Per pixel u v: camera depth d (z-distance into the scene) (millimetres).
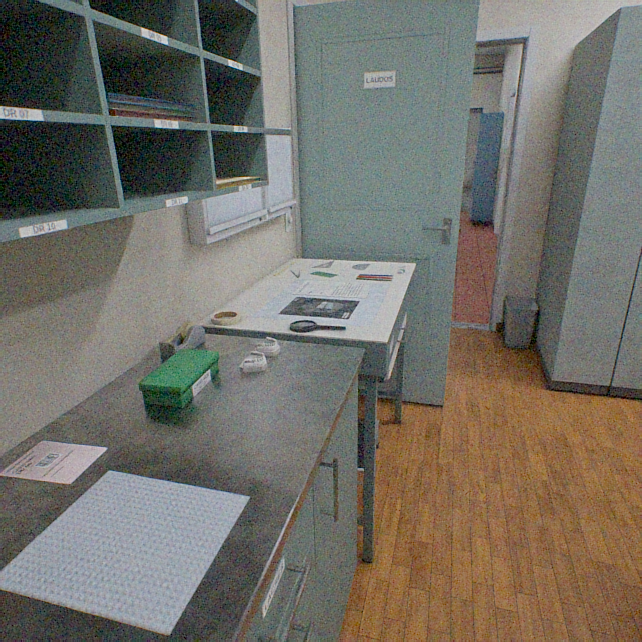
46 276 987
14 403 939
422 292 2514
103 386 1177
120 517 746
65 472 851
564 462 2234
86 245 1087
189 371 1102
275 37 2056
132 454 898
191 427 979
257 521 730
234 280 1844
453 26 2062
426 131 2235
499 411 2663
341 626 1412
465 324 3947
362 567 1704
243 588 621
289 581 836
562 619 1512
